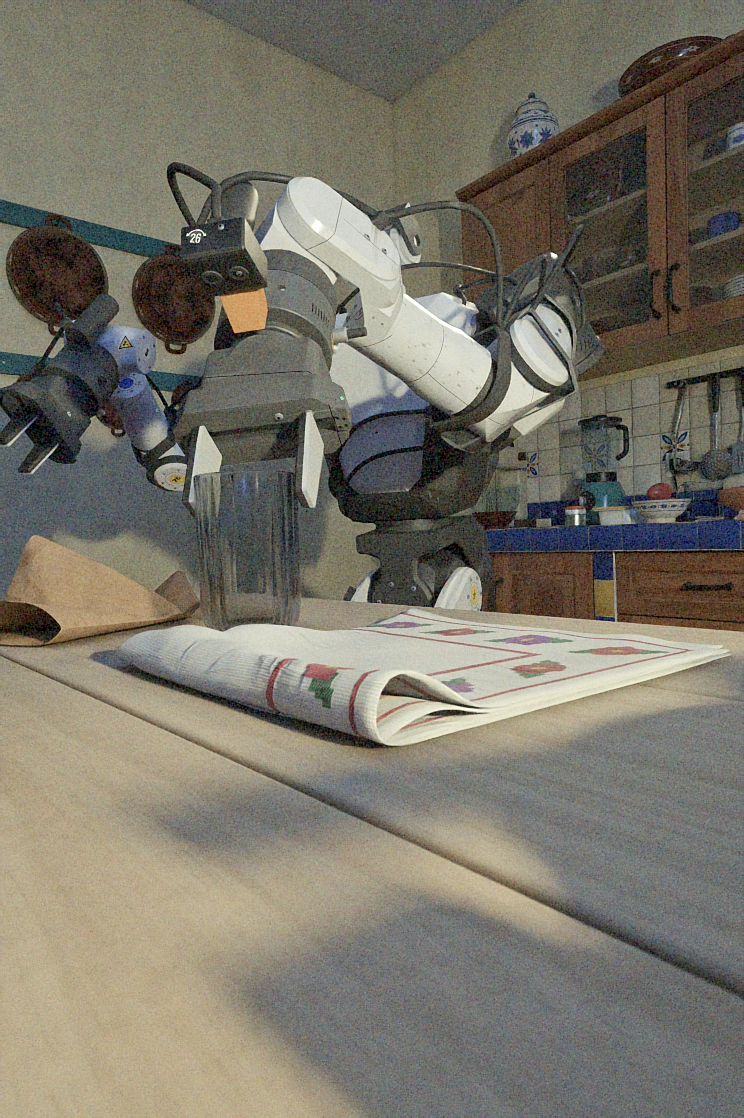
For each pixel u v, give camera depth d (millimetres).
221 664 261
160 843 140
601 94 2628
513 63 2923
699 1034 83
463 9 2899
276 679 228
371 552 1058
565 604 2167
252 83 2995
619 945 101
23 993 96
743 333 2152
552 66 2783
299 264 526
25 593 520
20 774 187
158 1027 88
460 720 212
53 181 2493
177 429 487
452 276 3238
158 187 2733
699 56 2017
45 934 110
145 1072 81
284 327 504
